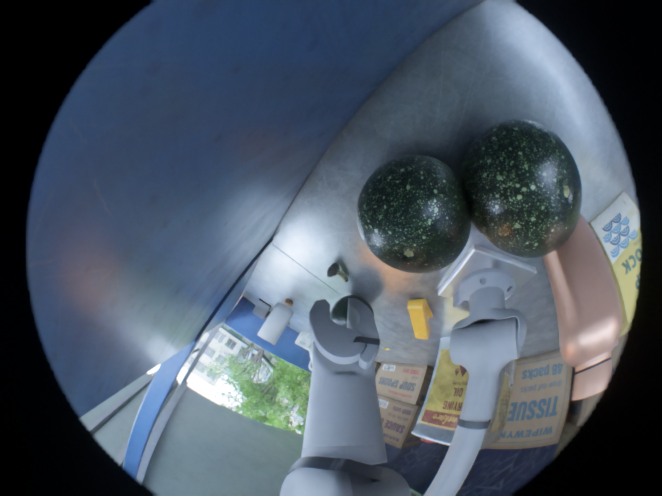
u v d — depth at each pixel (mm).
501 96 78
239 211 107
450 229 110
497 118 97
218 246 113
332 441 72
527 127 50
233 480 226
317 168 244
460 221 109
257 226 194
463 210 109
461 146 141
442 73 94
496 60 51
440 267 138
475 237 207
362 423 86
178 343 147
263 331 851
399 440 565
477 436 82
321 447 69
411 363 925
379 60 72
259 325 1465
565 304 53
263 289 906
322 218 318
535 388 228
